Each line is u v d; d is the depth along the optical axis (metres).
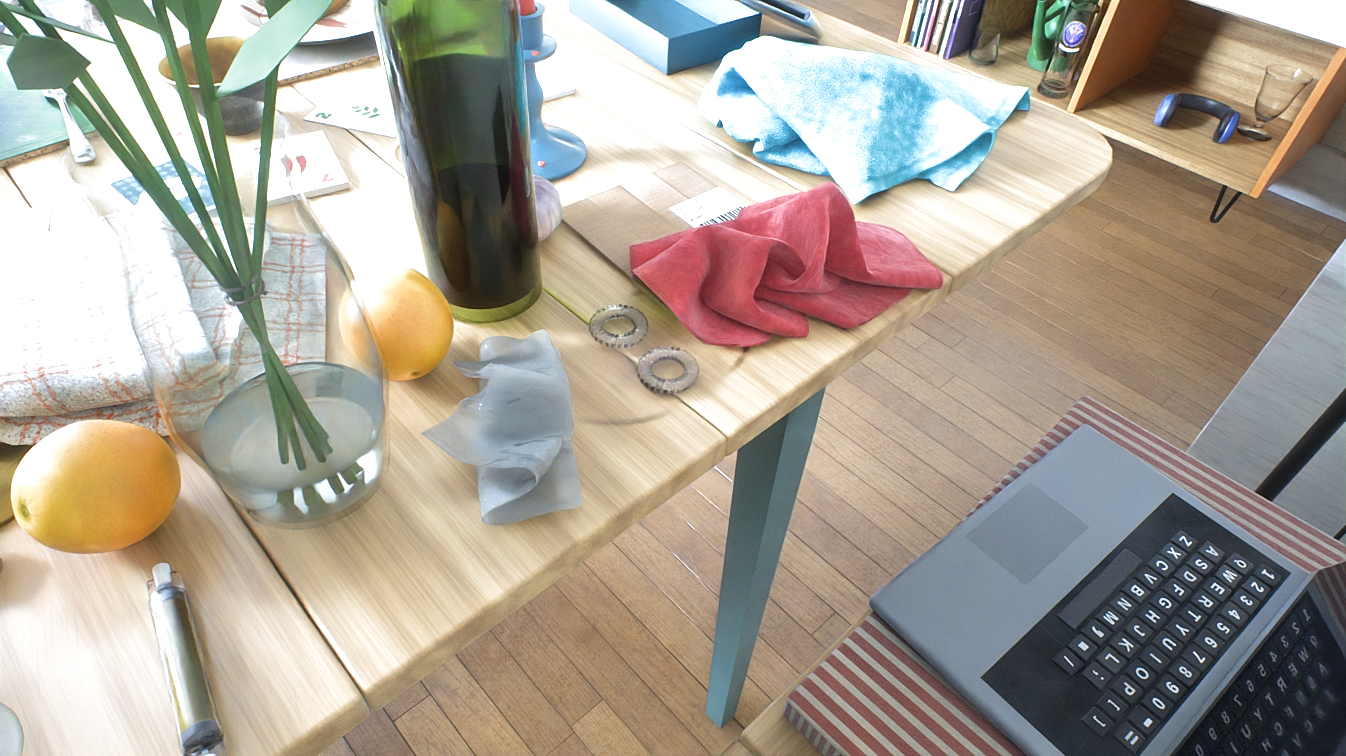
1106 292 1.812
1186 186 2.130
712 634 1.215
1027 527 0.755
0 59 0.773
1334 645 0.585
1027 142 0.748
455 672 1.161
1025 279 1.834
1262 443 1.154
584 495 0.456
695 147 0.719
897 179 0.684
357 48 0.816
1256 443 1.160
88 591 0.405
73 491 0.376
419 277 0.487
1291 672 0.592
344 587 0.412
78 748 0.354
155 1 0.297
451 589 0.413
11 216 0.613
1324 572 0.709
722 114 0.718
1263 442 1.152
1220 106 1.994
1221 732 0.584
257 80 0.268
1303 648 0.612
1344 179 2.001
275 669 0.381
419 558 0.425
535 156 0.673
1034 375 1.621
